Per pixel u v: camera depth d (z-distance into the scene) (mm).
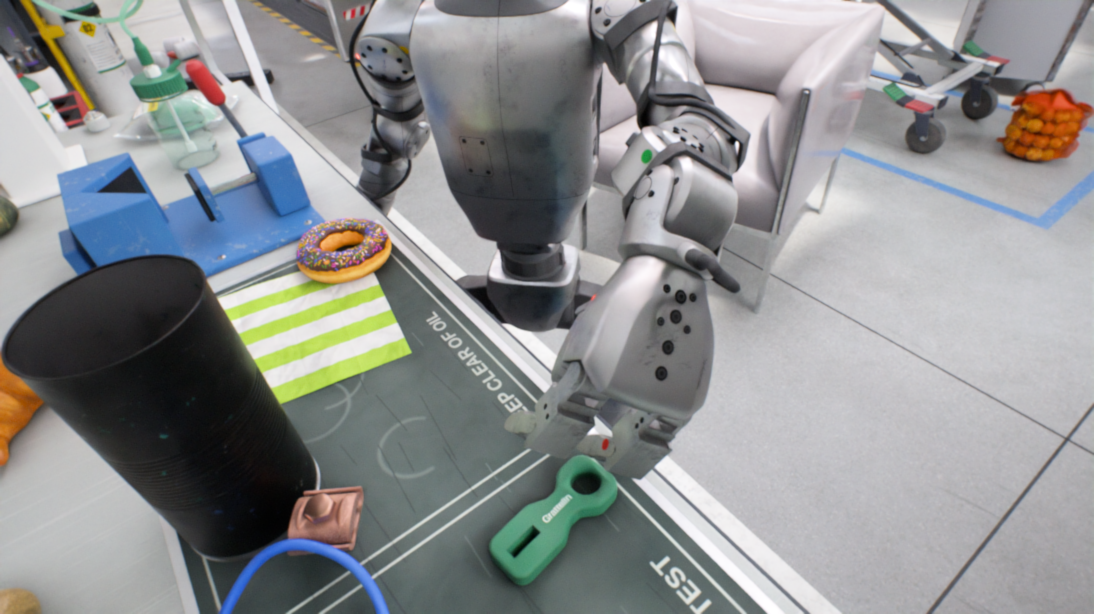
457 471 461
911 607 1187
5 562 432
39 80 2063
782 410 1566
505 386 522
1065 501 1327
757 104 1839
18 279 701
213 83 734
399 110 787
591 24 615
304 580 405
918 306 1817
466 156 696
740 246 2104
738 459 1466
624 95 1816
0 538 447
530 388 518
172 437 331
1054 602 1175
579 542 411
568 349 331
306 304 624
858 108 1923
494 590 391
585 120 655
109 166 672
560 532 402
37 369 327
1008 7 2610
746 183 1615
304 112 3290
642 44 564
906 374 1625
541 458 464
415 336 578
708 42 1964
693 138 386
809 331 1772
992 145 2495
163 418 322
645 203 343
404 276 651
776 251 2068
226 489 373
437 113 670
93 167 673
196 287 372
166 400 317
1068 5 2517
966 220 2122
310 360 562
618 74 632
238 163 887
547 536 401
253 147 728
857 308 1830
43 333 336
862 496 1370
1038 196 2199
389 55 665
